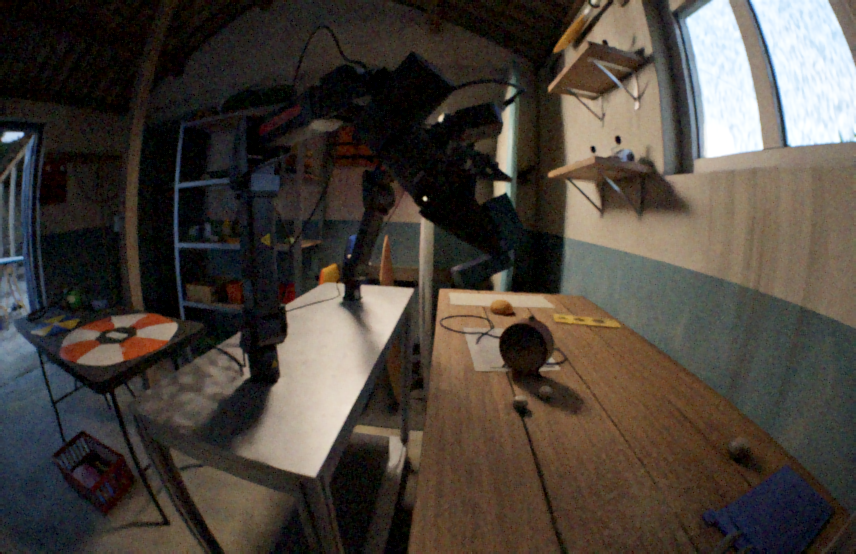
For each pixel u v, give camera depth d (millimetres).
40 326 689
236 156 461
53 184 1273
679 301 650
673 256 686
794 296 287
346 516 856
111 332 875
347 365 652
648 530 212
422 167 313
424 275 1681
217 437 364
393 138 323
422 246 1671
